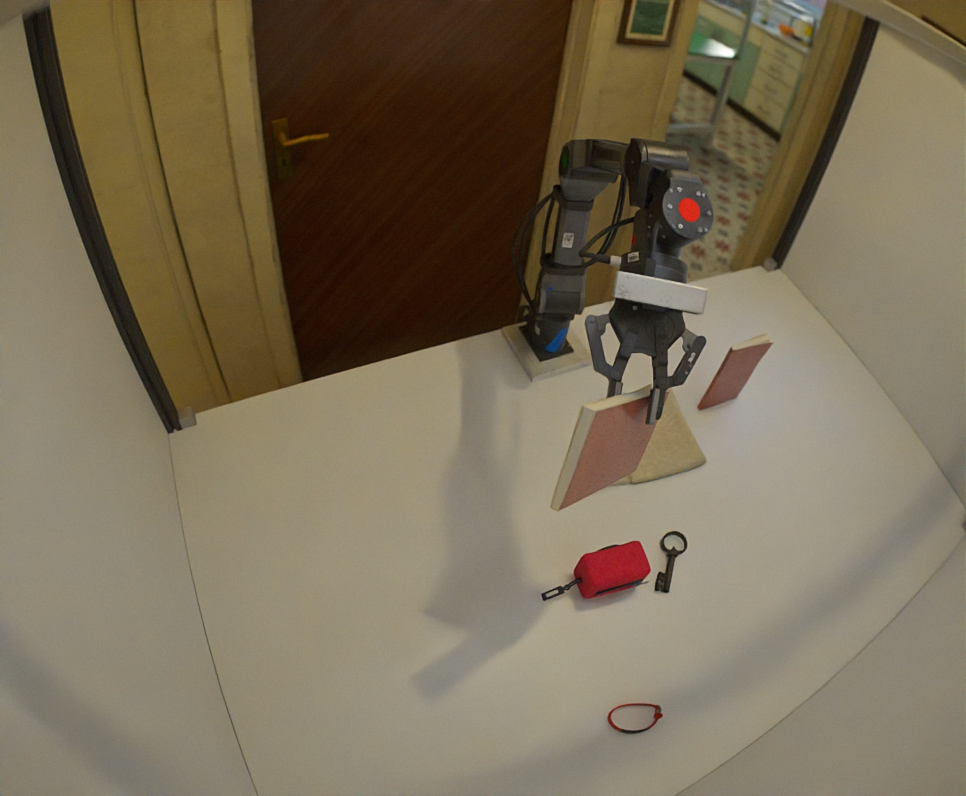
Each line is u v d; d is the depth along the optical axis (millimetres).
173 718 483
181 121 1135
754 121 4280
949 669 369
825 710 607
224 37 1023
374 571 876
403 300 2046
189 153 1207
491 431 1059
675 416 1096
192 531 879
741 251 2745
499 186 1841
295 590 841
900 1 1423
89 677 341
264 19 1118
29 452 374
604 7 1340
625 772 695
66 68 891
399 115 1495
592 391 1137
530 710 756
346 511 936
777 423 1125
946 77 776
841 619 850
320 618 818
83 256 644
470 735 726
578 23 1430
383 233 1789
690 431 1072
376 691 756
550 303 1061
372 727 721
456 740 720
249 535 889
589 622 848
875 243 1139
